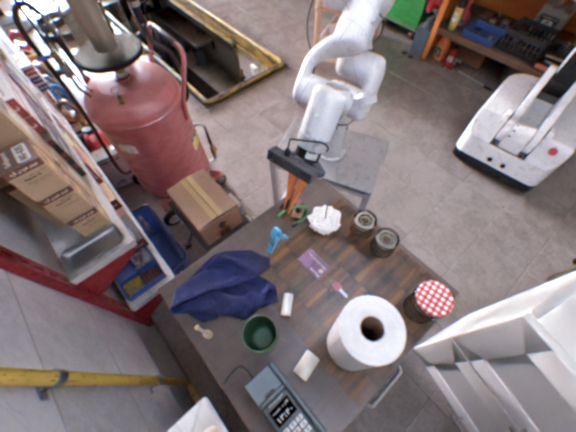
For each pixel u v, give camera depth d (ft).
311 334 2.426
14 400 1.507
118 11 10.968
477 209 5.784
